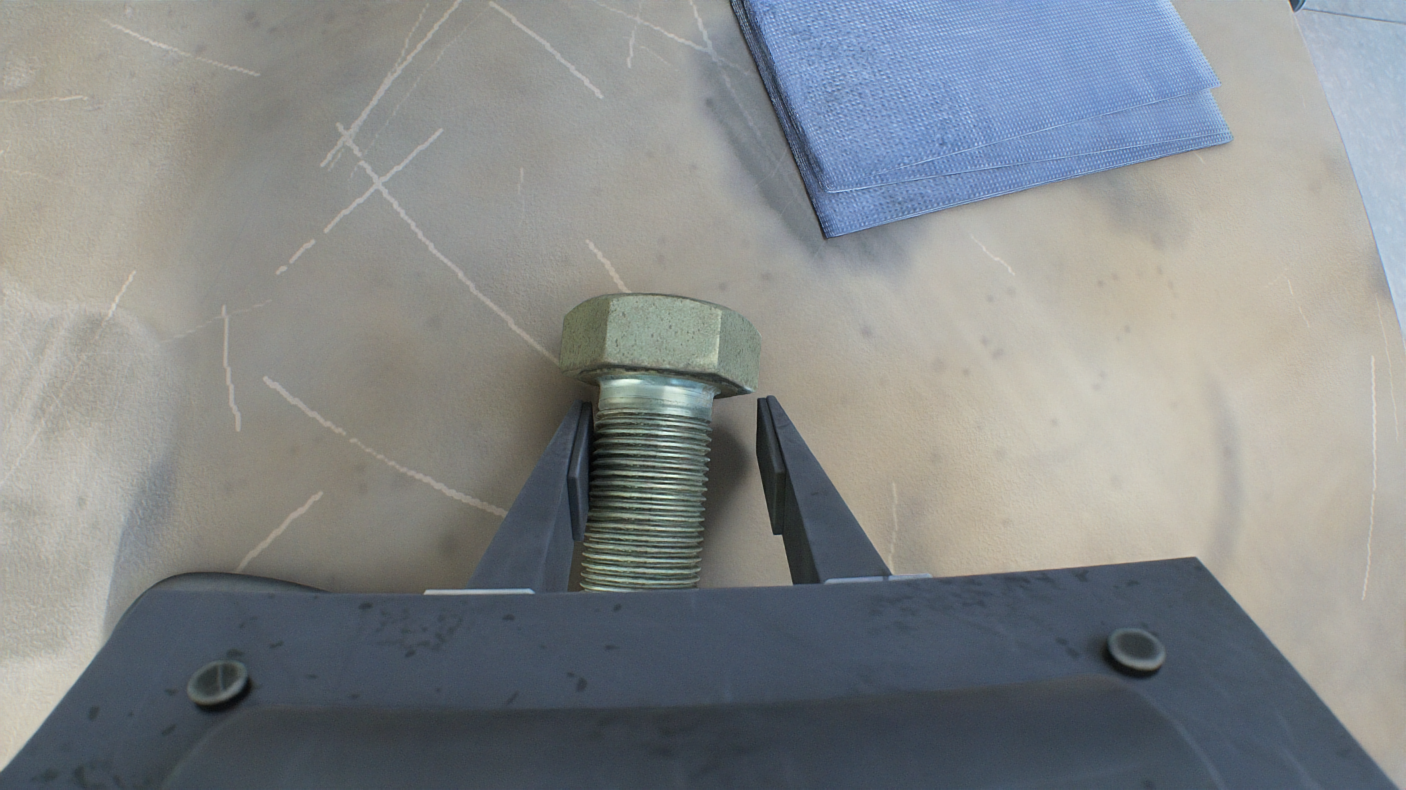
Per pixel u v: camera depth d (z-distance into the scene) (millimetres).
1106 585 85
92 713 63
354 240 181
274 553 165
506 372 179
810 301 192
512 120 192
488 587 109
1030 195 206
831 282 194
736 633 79
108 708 64
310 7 192
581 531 146
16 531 156
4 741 147
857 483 184
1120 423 196
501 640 77
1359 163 1380
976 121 202
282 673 71
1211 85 217
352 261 180
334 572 166
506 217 187
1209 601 82
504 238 186
